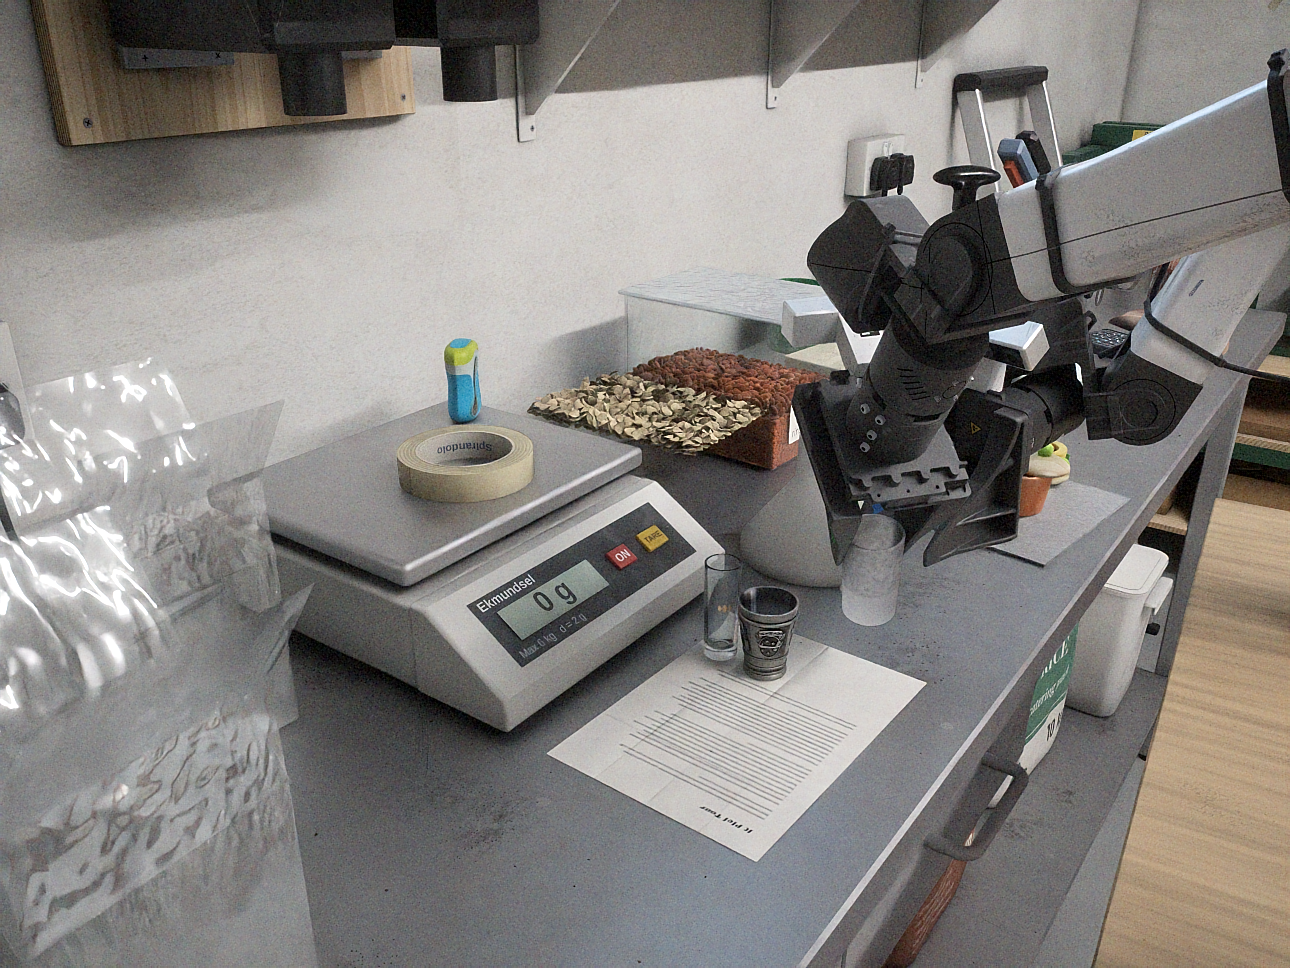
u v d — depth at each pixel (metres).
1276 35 2.824
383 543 0.789
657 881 0.637
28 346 0.807
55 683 0.819
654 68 1.328
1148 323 0.808
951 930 1.515
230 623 0.899
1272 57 0.429
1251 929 0.573
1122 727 1.943
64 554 0.868
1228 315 0.786
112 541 0.899
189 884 0.634
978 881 1.600
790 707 0.795
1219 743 0.717
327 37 0.710
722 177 1.507
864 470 0.698
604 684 0.821
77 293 0.827
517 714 0.754
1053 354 0.844
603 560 0.869
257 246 0.942
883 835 0.674
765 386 1.219
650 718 0.782
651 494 0.950
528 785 0.715
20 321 0.798
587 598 0.833
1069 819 1.722
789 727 0.773
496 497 0.860
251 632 0.887
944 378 0.619
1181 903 0.589
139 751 0.746
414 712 0.788
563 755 0.743
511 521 0.838
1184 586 2.014
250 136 0.912
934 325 0.583
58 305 0.817
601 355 1.380
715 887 0.633
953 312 0.572
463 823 0.682
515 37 0.845
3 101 0.754
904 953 1.430
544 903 0.621
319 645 0.869
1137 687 2.057
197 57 0.827
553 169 1.224
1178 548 3.028
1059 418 0.855
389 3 0.742
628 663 0.848
